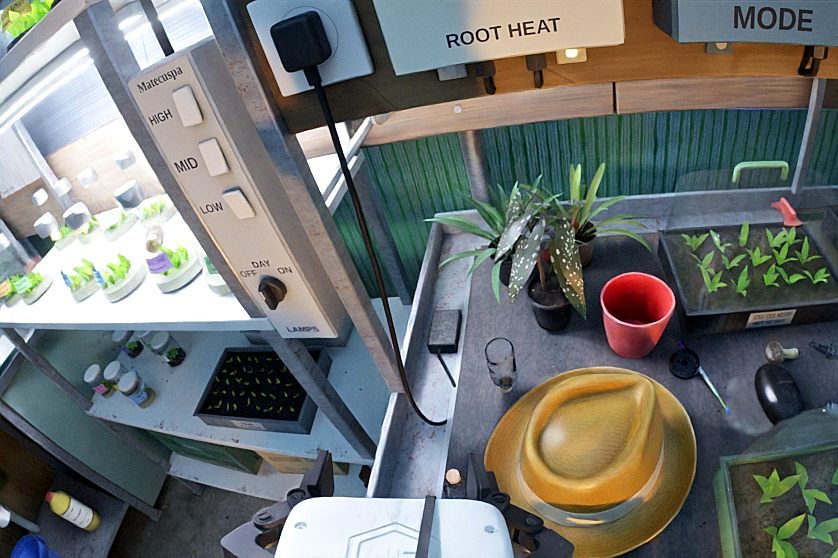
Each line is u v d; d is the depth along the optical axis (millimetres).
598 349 640
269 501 1409
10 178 1076
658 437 444
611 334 594
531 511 485
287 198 434
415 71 270
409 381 677
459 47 254
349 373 973
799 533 321
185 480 1424
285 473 1265
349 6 276
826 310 515
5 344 1007
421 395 674
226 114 343
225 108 341
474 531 166
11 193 1128
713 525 402
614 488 401
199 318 561
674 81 648
